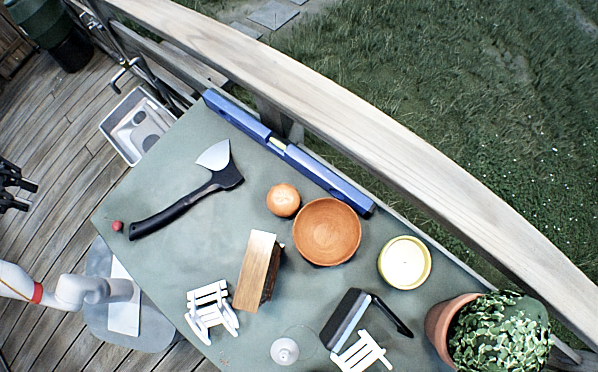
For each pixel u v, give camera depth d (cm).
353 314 37.5
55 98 165.5
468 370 24.5
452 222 34.3
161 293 47.1
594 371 34.8
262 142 55.3
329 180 48.5
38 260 120.5
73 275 62.0
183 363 103.0
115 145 118.8
